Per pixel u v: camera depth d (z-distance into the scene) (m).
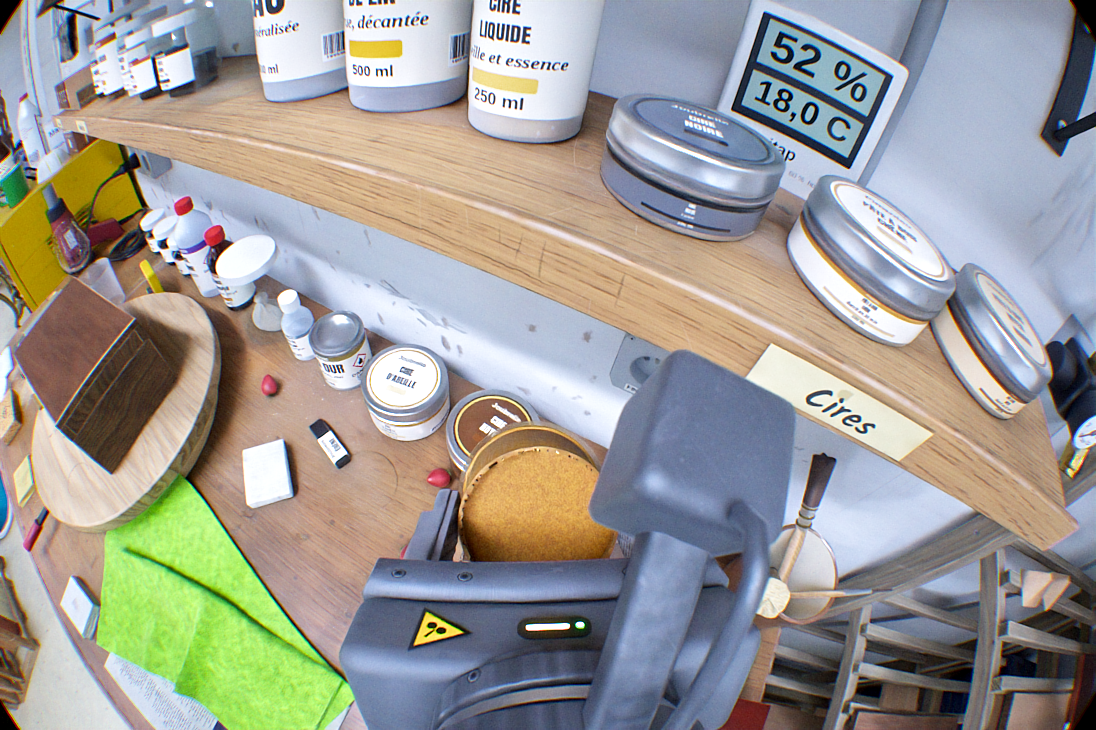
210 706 0.261
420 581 0.116
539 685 0.073
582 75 0.170
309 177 0.164
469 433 0.459
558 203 0.158
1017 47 0.085
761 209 0.151
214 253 0.563
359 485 0.465
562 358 0.490
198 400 0.417
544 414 0.590
